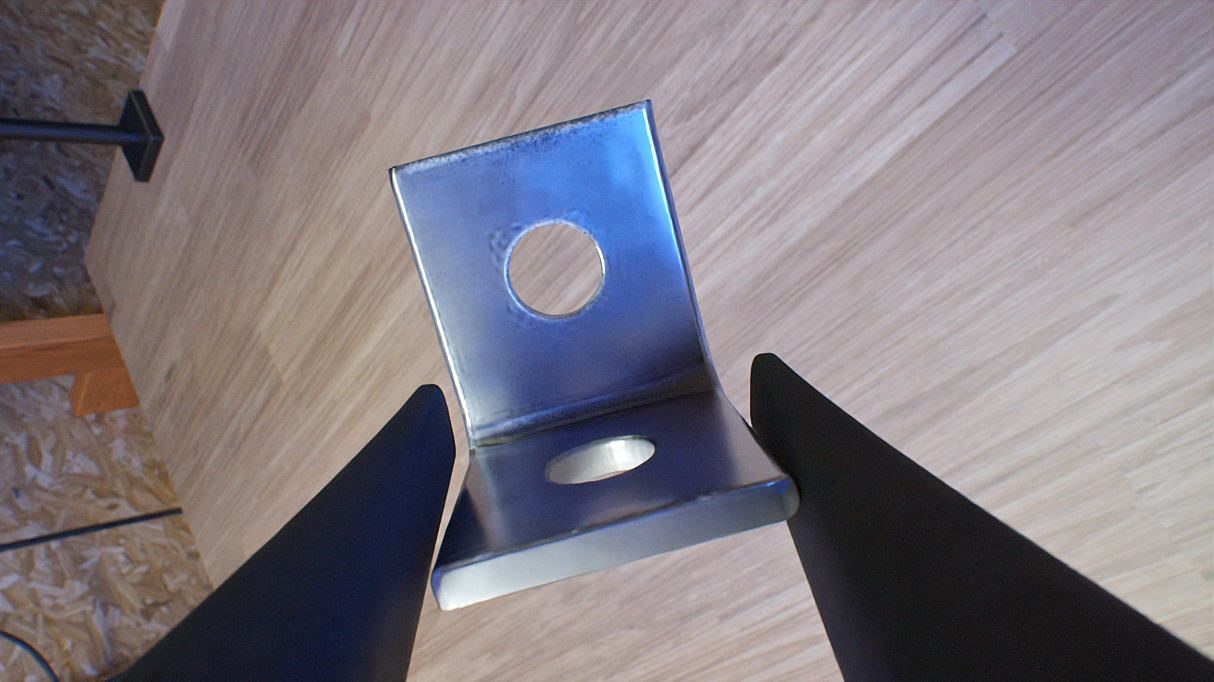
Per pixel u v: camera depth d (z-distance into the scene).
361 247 0.542
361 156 0.527
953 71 0.287
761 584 0.370
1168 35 0.246
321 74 0.544
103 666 1.062
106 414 1.255
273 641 0.064
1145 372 0.262
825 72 0.317
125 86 1.668
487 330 0.120
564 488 0.096
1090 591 0.061
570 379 0.122
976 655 0.057
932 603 0.062
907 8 0.294
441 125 0.471
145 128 0.712
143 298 0.799
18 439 1.160
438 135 0.474
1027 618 0.059
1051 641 0.057
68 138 0.689
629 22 0.375
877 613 0.064
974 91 0.283
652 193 0.117
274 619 0.066
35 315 1.280
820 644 0.354
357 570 0.073
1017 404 0.288
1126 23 0.253
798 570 0.356
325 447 0.609
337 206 0.554
